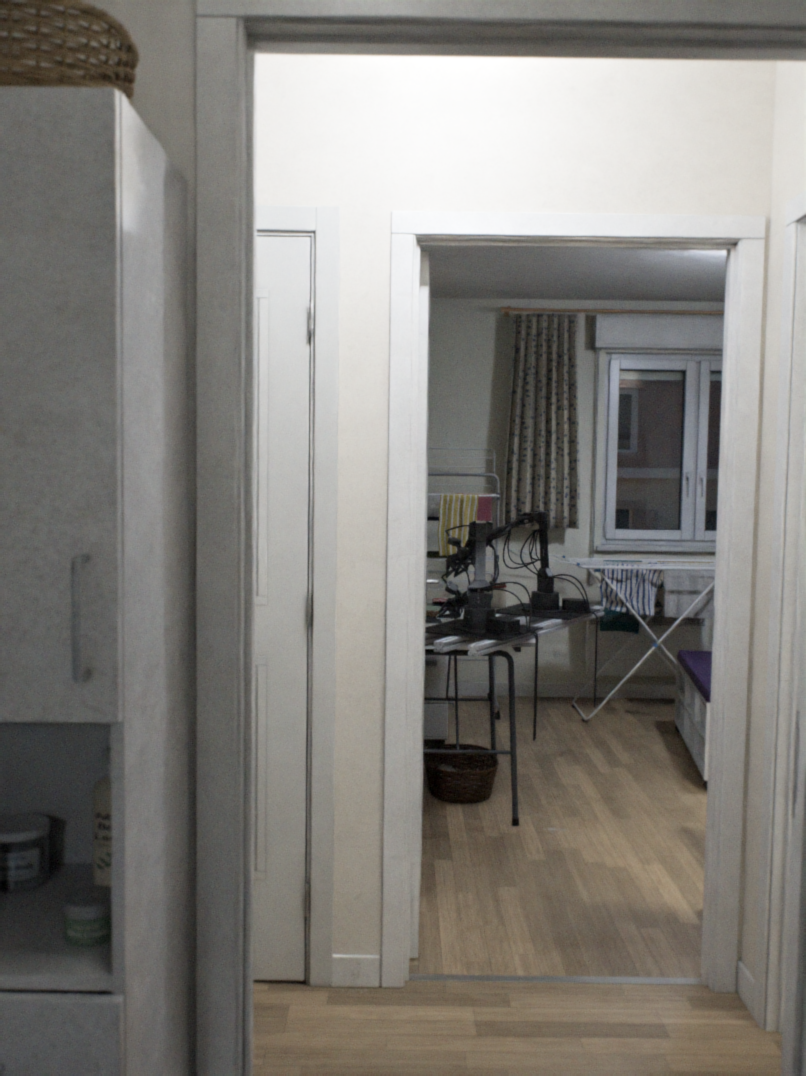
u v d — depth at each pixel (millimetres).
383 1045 2503
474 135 2631
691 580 5830
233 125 1401
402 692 2722
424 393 2824
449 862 3689
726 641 2721
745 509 2685
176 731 1382
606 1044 2521
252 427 1472
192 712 1471
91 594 1090
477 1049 2491
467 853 3779
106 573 1088
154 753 1258
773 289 2615
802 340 2468
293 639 2725
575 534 6408
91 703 1098
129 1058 1159
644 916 3259
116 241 1065
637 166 2636
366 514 2701
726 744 2730
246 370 1466
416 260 2683
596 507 6396
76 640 1055
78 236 1064
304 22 1402
